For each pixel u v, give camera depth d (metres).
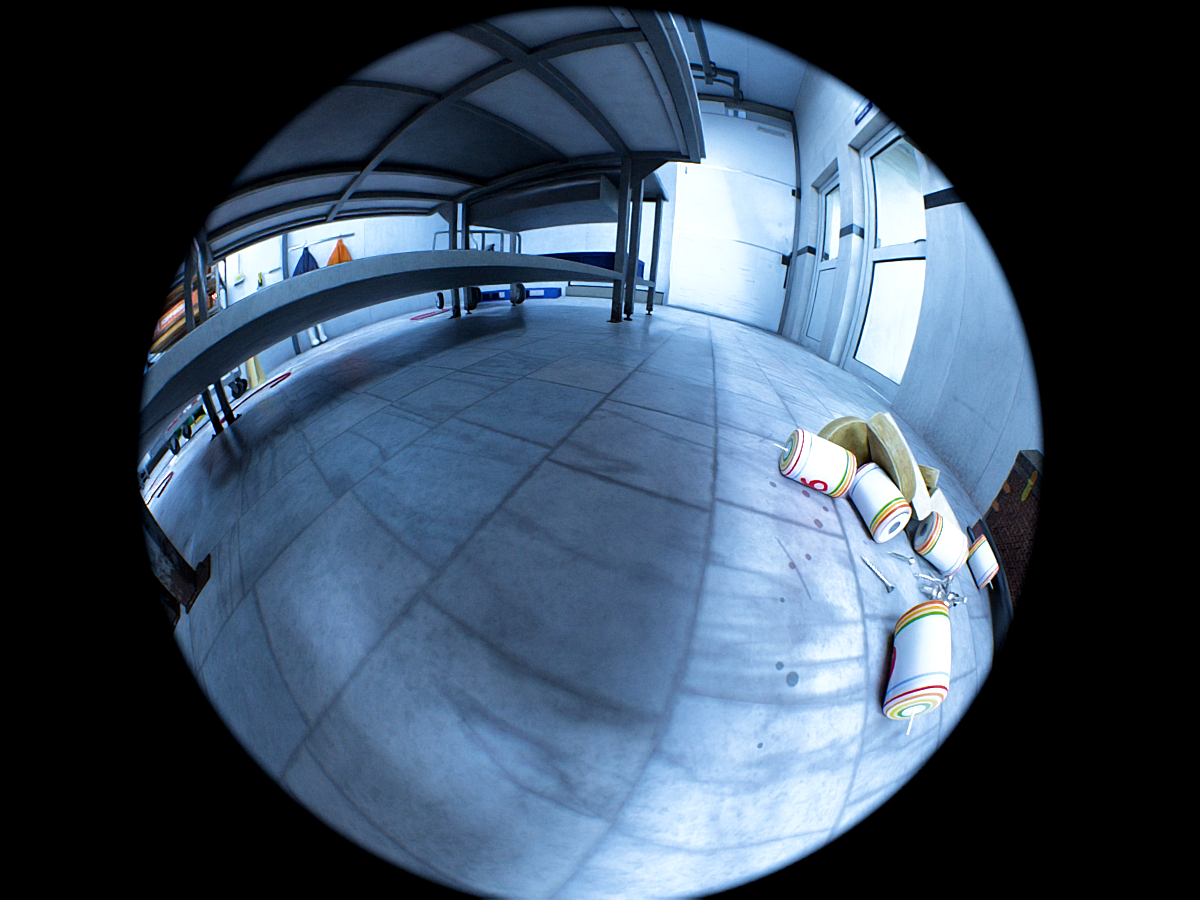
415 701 0.069
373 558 0.130
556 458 0.232
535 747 0.064
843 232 0.833
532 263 0.437
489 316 1.210
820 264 1.547
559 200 0.861
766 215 1.829
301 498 0.154
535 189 0.845
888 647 0.064
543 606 0.126
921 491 0.124
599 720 0.077
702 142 0.366
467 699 0.078
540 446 0.246
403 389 0.367
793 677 0.080
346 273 0.152
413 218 2.365
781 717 0.062
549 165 0.648
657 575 0.144
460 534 0.159
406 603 0.112
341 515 0.152
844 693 0.057
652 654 0.105
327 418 0.288
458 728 0.064
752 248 2.222
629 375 0.427
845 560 0.137
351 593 0.105
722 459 0.244
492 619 0.116
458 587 0.128
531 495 0.194
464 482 0.199
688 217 2.322
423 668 0.085
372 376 0.446
